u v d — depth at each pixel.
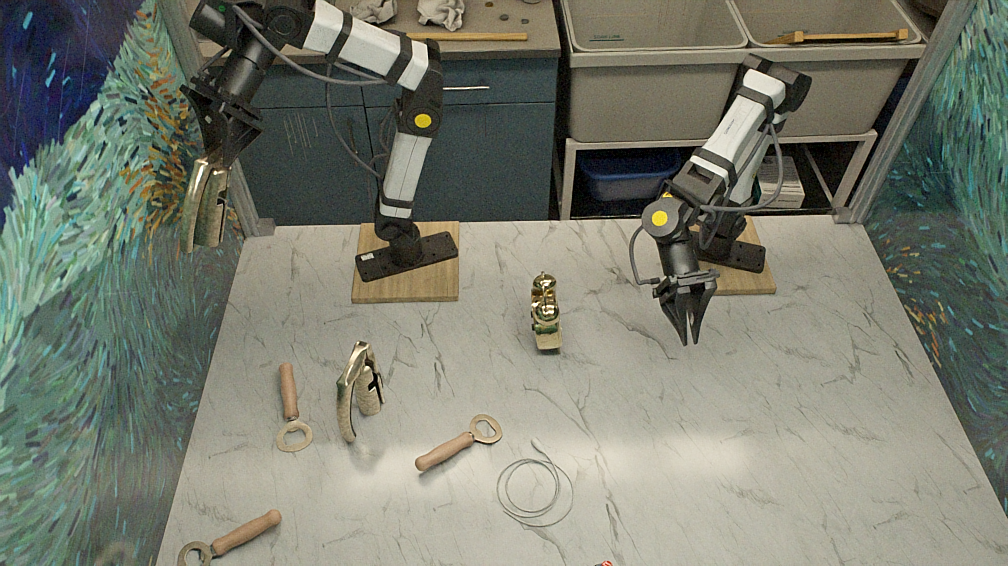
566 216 2.593
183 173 1.238
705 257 1.483
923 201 1.363
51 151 0.862
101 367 0.962
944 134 1.297
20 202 0.802
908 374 1.336
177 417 1.192
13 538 0.777
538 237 1.554
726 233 1.387
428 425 1.260
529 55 2.072
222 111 1.073
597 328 1.399
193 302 1.267
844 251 1.534
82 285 0.921
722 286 1.447
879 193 1.515
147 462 1.084
